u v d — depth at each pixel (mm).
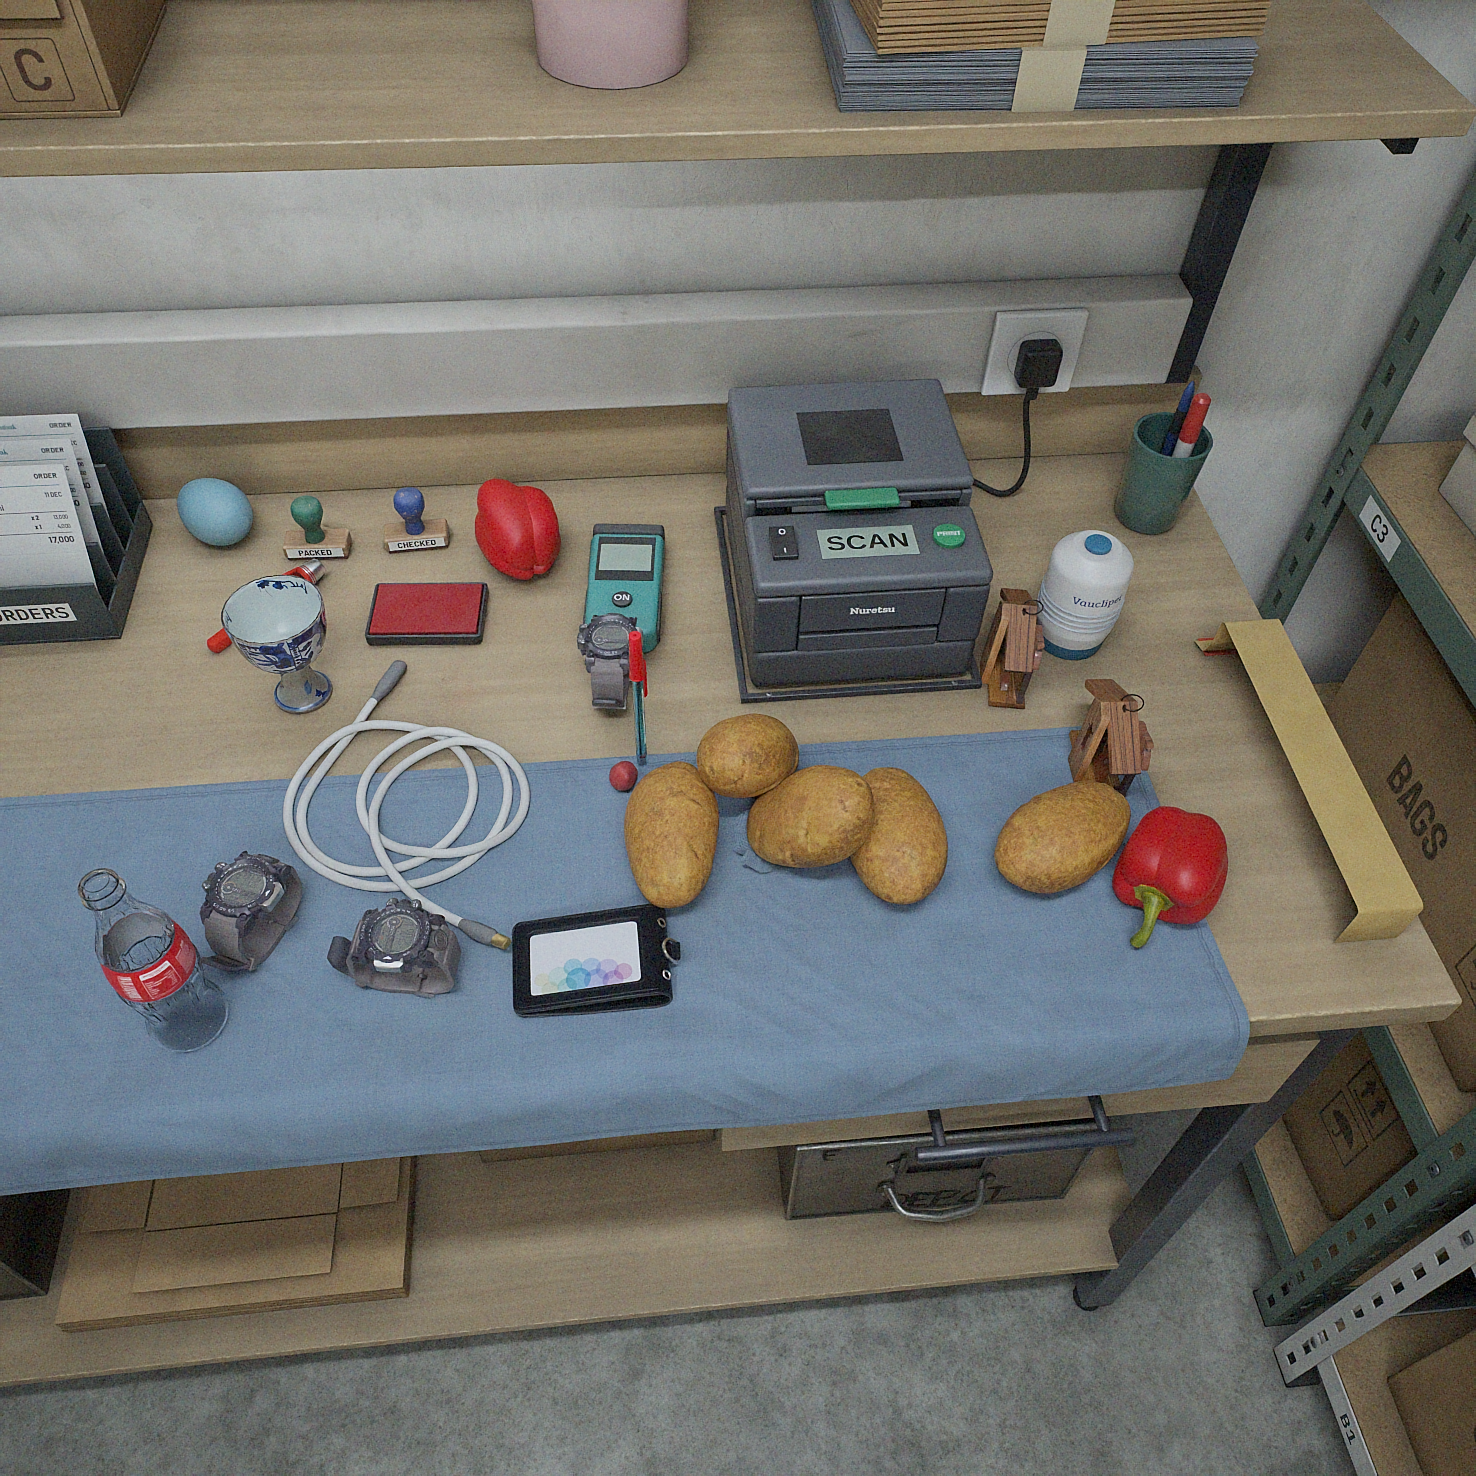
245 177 997
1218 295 1134
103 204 1002
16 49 723
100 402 1084
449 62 817
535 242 1063
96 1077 830
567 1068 840
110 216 1010
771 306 1095
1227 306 1183
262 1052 844
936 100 783
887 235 1091
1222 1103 1028
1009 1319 1594
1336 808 936
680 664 1080
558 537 1120
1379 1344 1455
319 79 797
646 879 884
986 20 748
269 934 894
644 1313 1395
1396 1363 1443
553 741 1022
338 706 1041
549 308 1086
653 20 774
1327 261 1157
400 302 1093
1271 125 797
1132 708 947
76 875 930
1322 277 1170
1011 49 763
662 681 1067
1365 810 936
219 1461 1476
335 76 800
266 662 967
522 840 958
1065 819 903
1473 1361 1270
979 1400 1534
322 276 1067
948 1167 1374
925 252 1107
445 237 1052
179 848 947
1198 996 885
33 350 1040
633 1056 846
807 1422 1515
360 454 1185
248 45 826
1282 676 1016
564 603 1124
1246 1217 1682
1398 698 1322
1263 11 770
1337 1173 1508
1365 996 890
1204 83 787
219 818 965
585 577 1146
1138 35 772
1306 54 852
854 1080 859
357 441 1173
